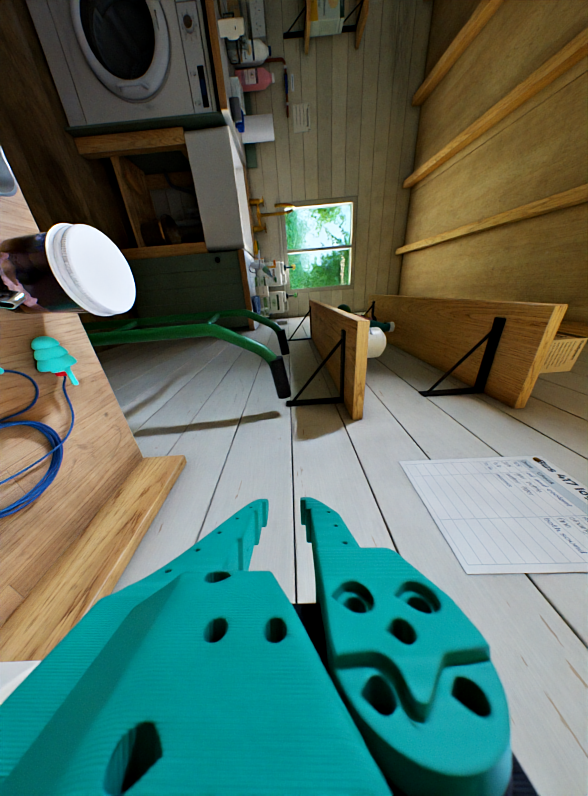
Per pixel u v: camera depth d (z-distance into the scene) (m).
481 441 0.368
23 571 0.201
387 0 1.386
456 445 0.364
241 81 1.439
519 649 0.163
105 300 0.196
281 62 1.489
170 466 0.342
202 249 1.477
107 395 0.305
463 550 0.223
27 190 1.002
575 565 0.205
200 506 0.295
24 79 1.023
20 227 0.218
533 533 0.233
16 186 0.199
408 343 0.827
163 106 1.184
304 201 1.806
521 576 0.202
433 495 0.282
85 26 1.051
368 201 1.806
